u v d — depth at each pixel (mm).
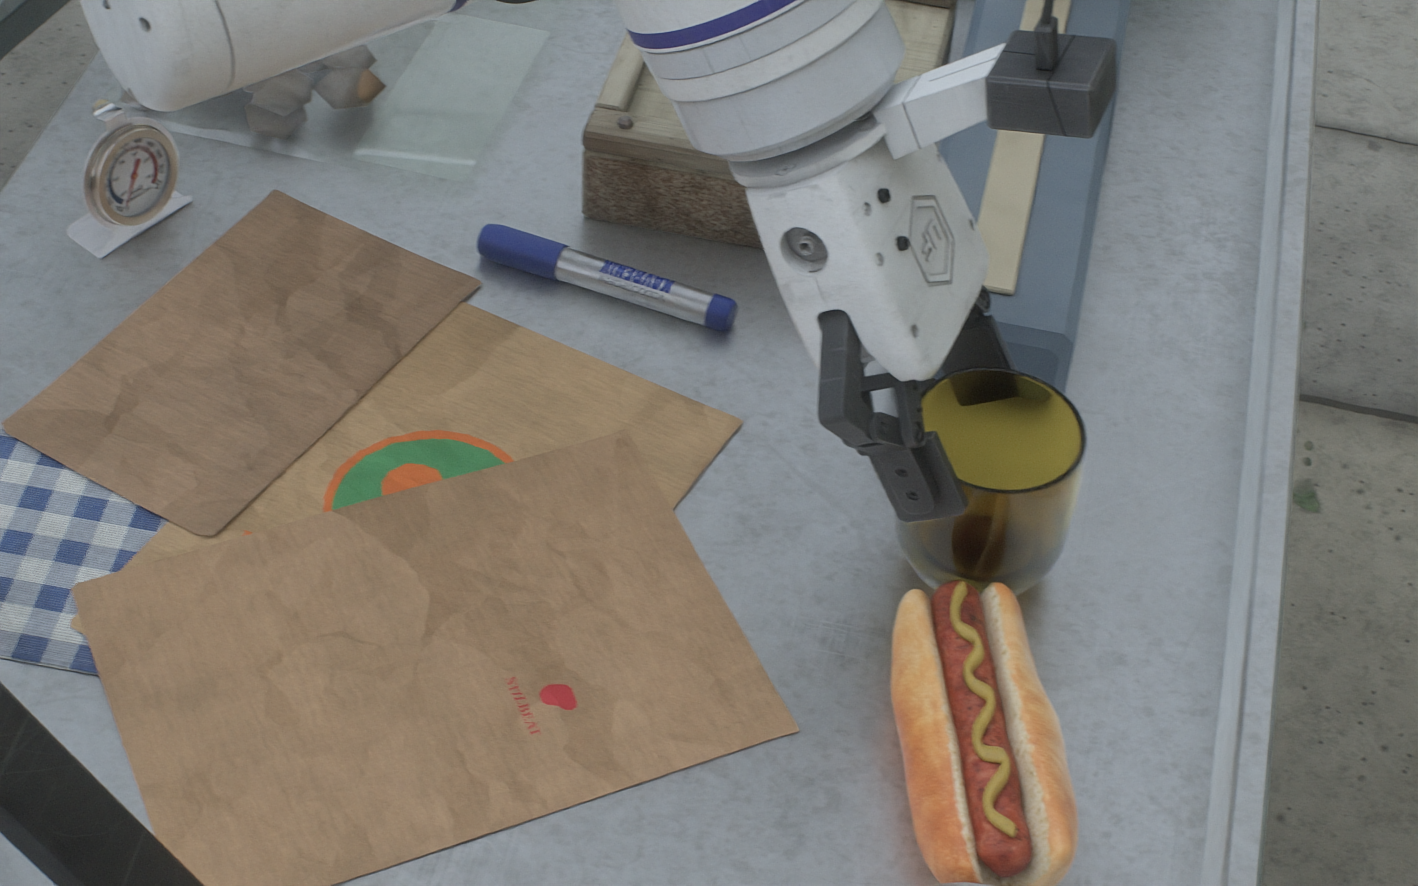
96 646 994
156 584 1019
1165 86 1316
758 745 982
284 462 1074
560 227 1204
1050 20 865
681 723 986
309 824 941
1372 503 2320
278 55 908
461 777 959
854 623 1031
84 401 1099
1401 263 2580
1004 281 1112
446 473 1078
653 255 1193
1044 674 1016
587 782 963
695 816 956
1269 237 1181
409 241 1192
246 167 1227
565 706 989
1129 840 957
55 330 1135
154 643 996
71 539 1038
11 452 1073
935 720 941
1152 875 945
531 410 1110
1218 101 1309
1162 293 1193
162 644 996
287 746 965
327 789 953
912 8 1276
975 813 912
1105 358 1157
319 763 960
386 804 949
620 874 934
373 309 1152
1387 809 2057
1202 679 1018
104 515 1049
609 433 1102
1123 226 1228
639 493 1074
